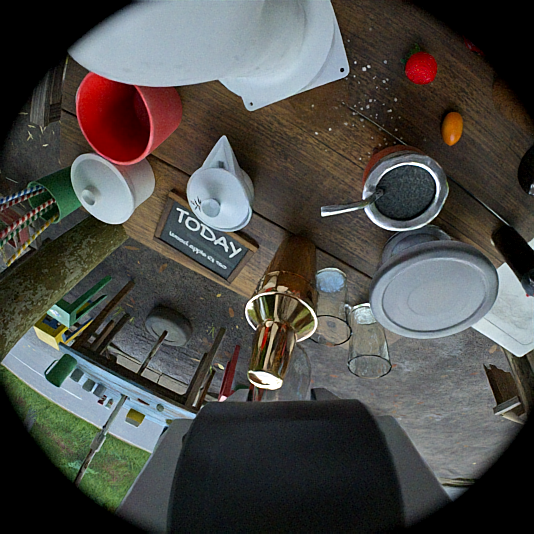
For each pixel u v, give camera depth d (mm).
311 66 217
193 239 459
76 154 409
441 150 297
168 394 1638
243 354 2338
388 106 283
